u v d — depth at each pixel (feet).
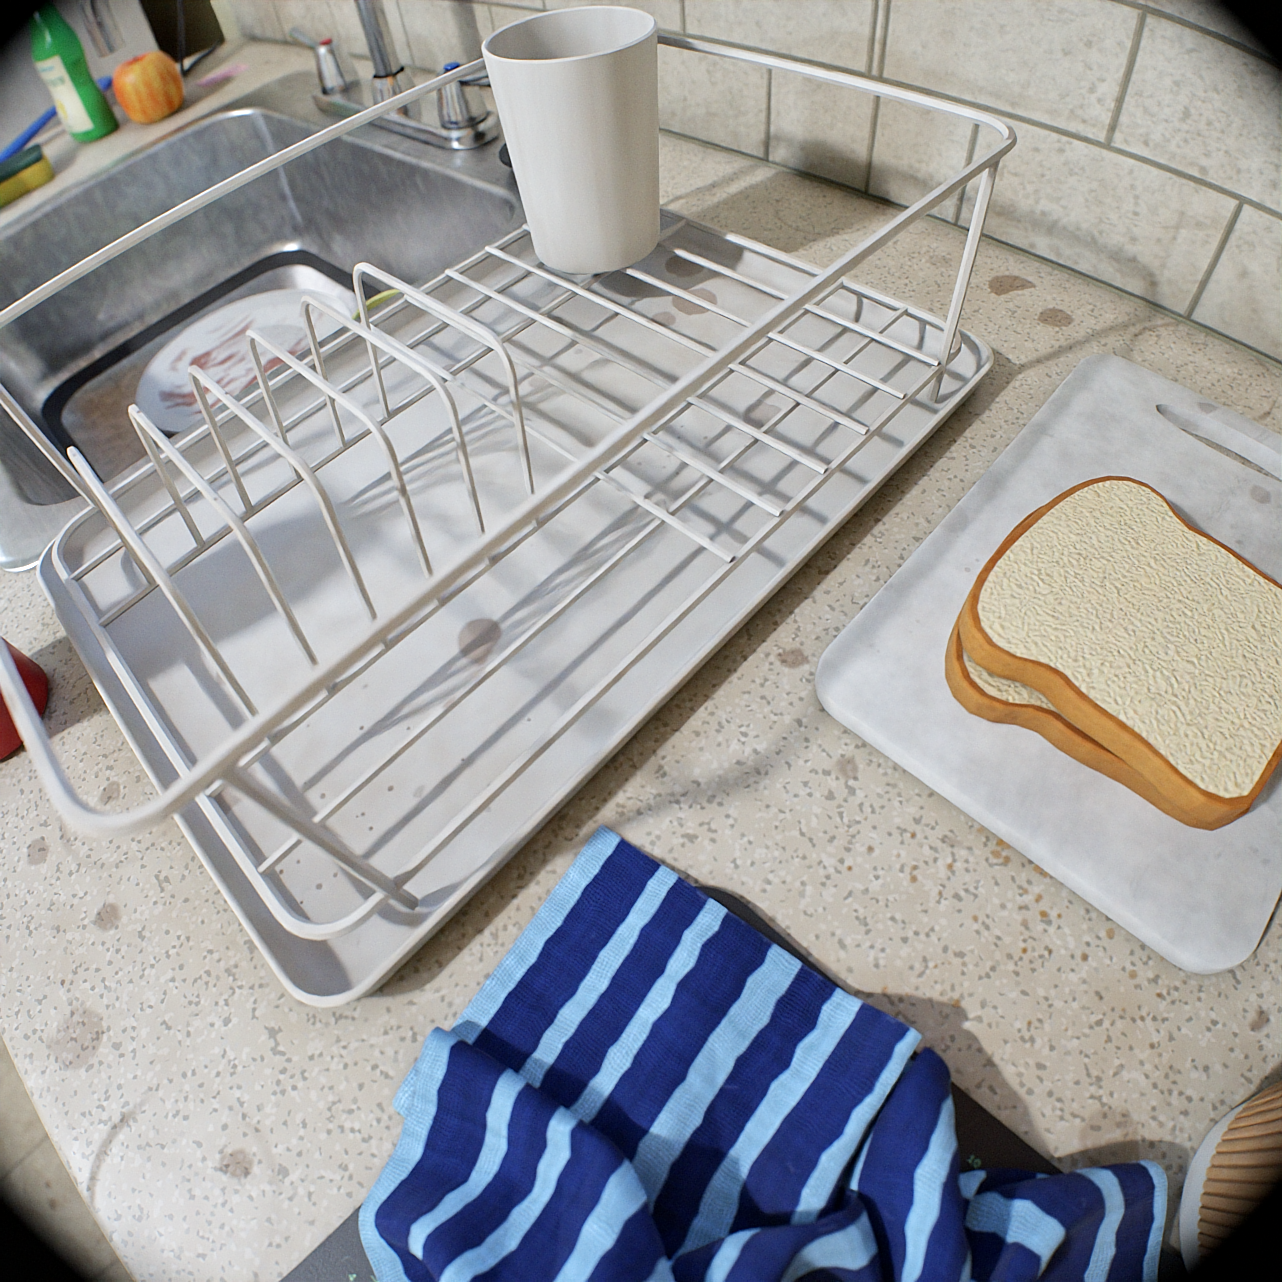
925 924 0.757
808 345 1.281
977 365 1.190
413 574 1.074
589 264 1.277
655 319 1.363
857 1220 0.548
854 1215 0.550
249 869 0.759
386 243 2.266
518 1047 0.717
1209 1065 0.644
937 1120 0.588
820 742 0.882
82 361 2.426
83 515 1.102
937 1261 0.504
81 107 2.319
